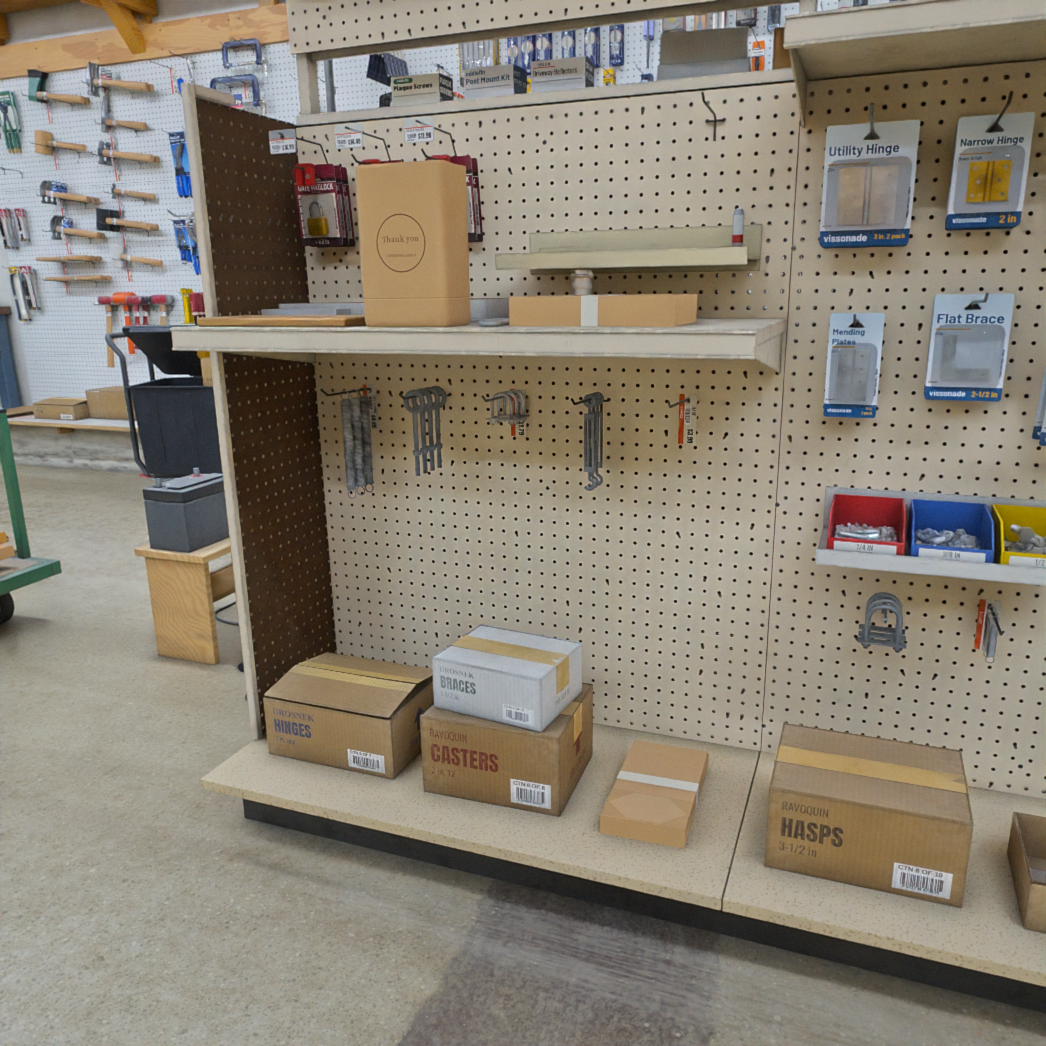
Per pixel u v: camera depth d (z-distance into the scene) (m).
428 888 1.414
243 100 4.215
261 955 1.277
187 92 1.348
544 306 1.225
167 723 1.966
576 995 1.197
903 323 1.370
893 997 1.186
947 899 1.181
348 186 1.565
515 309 1.242
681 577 1.550
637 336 1.100
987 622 1.352
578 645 1.472
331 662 1.670
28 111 4.690
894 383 1.346
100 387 4.997
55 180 4.742
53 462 4.865
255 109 4.204
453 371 1.609
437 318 1.237
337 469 1.755
